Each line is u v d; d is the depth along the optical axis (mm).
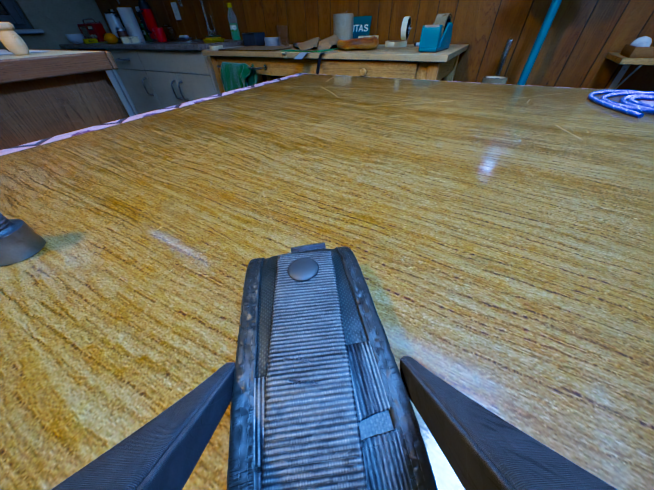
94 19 2618
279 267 116
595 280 148
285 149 319
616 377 108
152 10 2271
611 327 125
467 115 409
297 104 500
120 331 131
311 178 257
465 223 193
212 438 96
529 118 388
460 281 150
